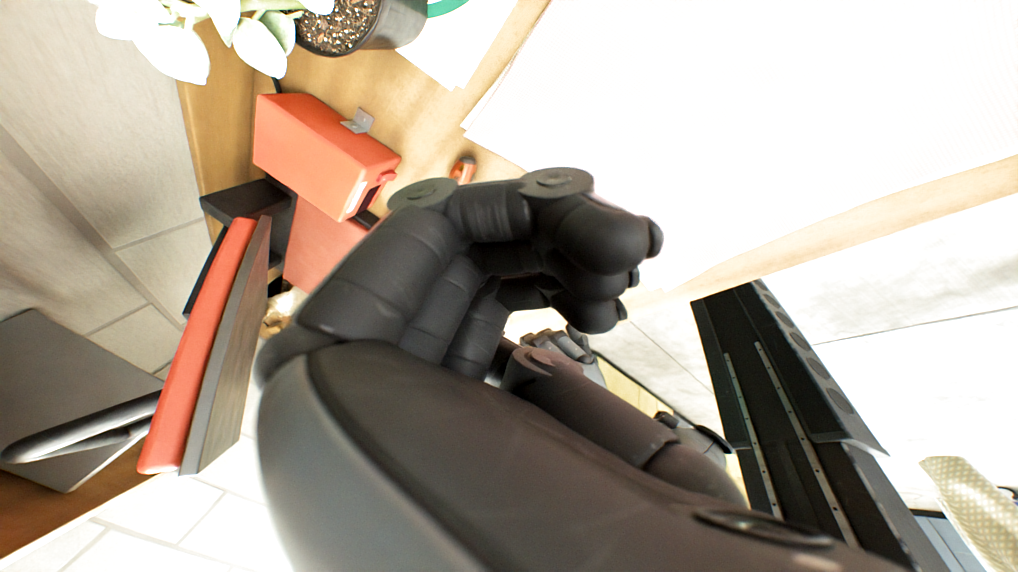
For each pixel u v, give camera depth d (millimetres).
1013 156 140
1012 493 1487
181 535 766
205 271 292
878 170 172
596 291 58
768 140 186
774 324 564
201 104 259
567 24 174
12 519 176
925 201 175
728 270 282
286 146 266
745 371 560
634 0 153
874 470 325
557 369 75
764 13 138
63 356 285
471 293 74
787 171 196
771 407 466
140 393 314
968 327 894
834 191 192
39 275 270
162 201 337
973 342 926
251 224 290
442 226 54
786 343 514
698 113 190
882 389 1275
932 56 125
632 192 257
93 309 371
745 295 686
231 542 824
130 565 669
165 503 787
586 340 326
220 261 252
